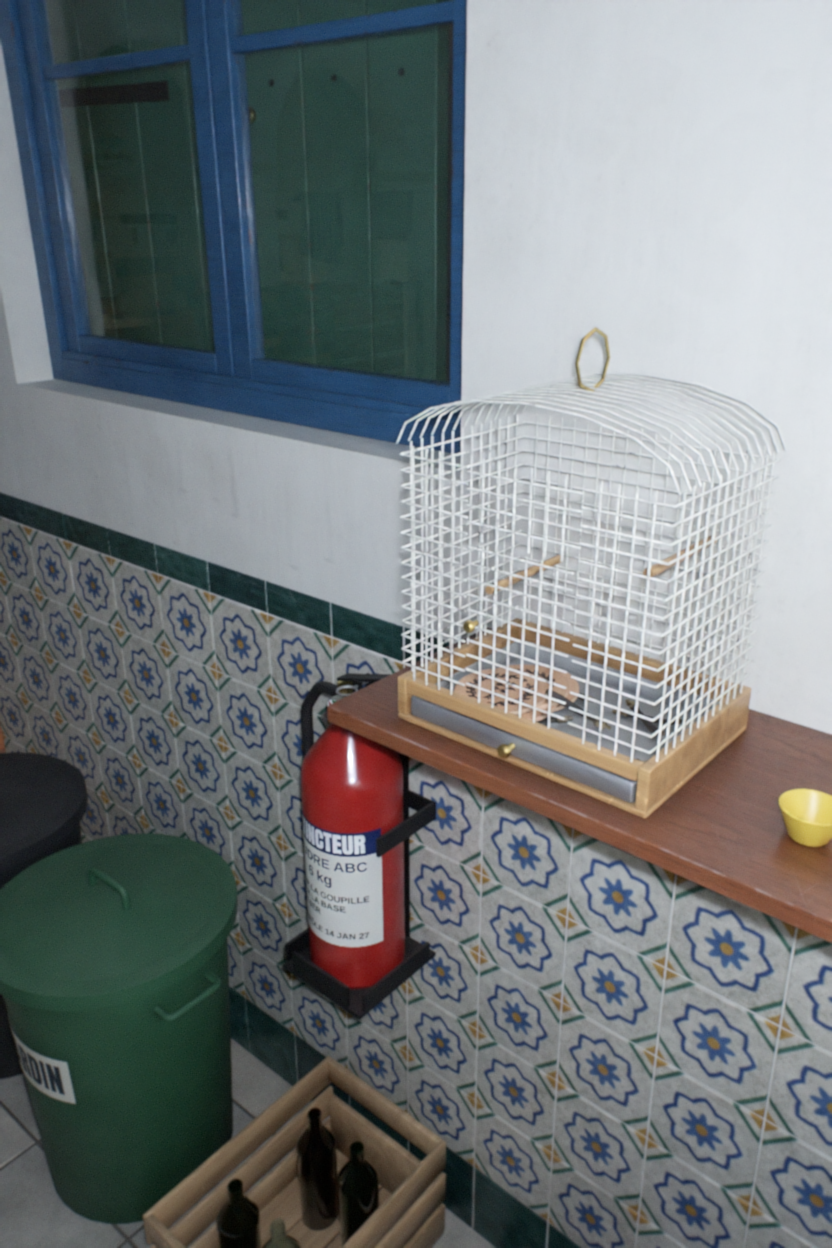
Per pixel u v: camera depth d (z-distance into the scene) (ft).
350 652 4.901
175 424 5.302
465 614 4.326
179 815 6.536
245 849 6.117
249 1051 6.885
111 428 5.715
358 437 4.773
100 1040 5.117
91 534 6.204
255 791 5.846
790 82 2.878
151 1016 5.172
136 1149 5.493
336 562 4.782
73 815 6.374
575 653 3.736
